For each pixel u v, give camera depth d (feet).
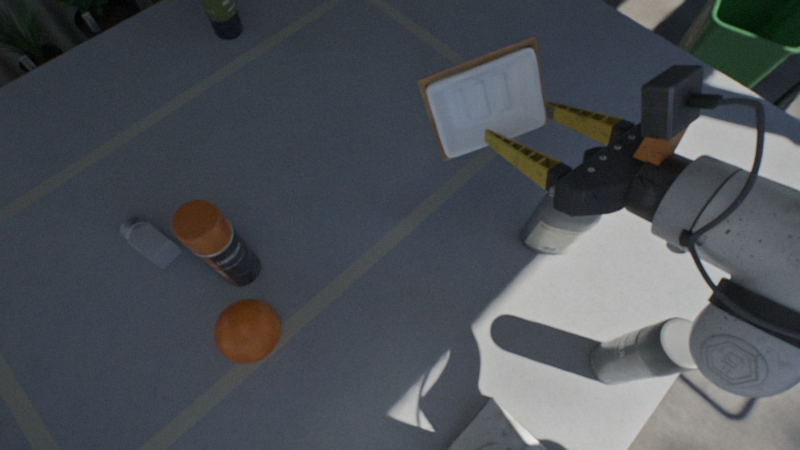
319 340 2.291
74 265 2.426
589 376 2.251
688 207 1.071
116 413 2.122
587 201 1.213
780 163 2.834
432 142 2.832
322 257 2.483
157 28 3.187
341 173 2.717
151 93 2.938
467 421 2.147
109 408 2.130
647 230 2.608
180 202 2.605
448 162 2.771
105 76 2.988
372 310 2.364
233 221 2.562
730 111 3.003
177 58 3.072
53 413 2.114
